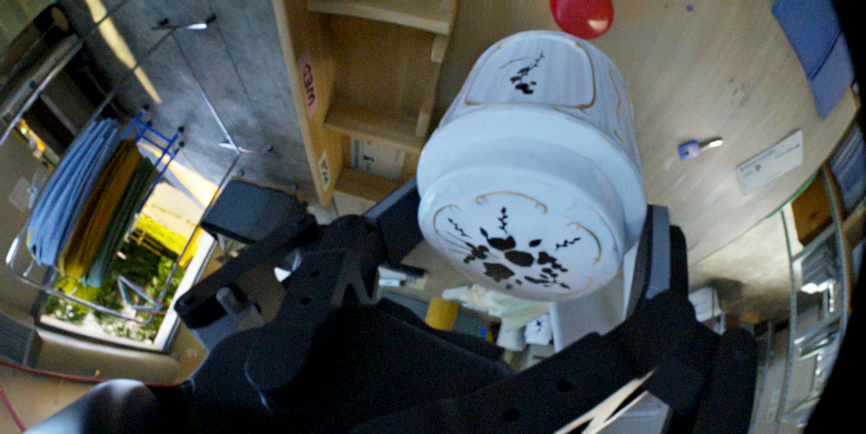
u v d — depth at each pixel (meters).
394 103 0.273
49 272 2.313
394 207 0.107
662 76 0.144
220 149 2.762
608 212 0.057
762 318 1.577
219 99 2.057
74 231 1.059
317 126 0.267
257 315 0.089
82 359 2.412
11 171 1.757
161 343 4.497
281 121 2.044
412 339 0.057
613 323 0.228
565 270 0.073
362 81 0.263
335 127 0.275
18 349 1.448
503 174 0.067
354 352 0.057
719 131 0.139
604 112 0.065
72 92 2.301
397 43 0.218
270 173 2.821
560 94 0.070
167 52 1.760
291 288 0.072
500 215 0.074
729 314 1.890
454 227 0.088
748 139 0.120
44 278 2.243
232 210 2.654
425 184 0.106
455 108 0.092
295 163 2.483
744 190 0.151
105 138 1.109
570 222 0.062
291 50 0.183
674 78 0.139
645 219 0.065
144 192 1.356
